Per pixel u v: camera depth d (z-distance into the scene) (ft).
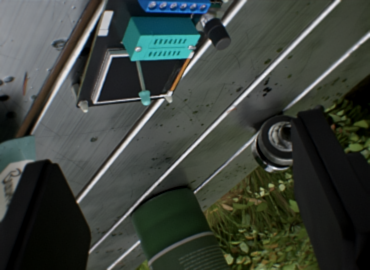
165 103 0.902
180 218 1.305
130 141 0.975
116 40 0.615
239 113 1.110
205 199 1.636
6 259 0.263
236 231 8.804
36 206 0.304
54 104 0.739
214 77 0.901
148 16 0.602
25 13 0.554
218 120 1.098
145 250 1.328
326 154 0.286
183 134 1.067
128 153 1.021
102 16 0.565
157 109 0.908
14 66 0.623
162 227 1.293
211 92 0.950
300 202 0.365
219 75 0.903
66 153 0.895
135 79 0.693
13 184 0.789
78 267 0.355
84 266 0.368
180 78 0.773
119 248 1.681
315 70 1.094
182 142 1.105
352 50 1.096
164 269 1.255
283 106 1.201
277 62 0.972
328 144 0.294
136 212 1.354
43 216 0.307
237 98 1.050
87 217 1.253
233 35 0.802
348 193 0.255
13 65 0.621
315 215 0.308
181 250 1.255
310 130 0.309
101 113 0.827
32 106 0.720
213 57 0.835
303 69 1.058
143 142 1.008
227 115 1.088
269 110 1.181
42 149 0.842
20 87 0.666
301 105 1.256
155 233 1.296
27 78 0.656
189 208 1.343
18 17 0.554
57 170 0.348
